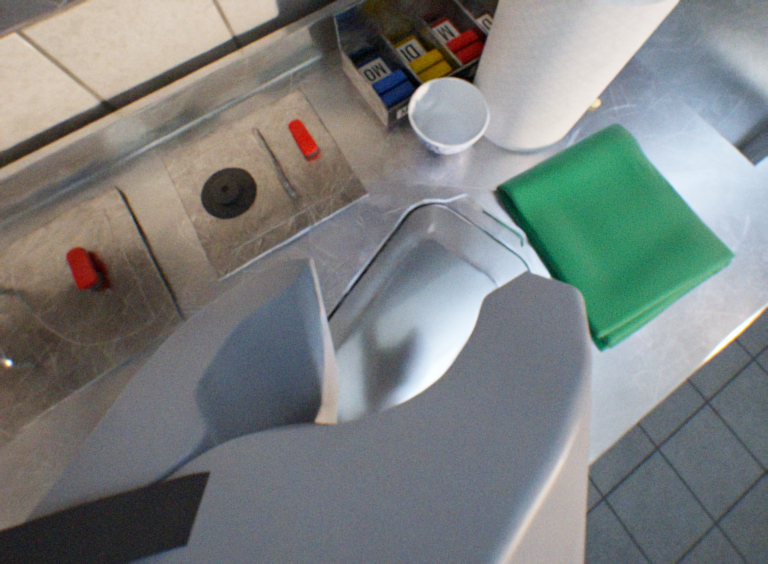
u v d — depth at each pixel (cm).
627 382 39.7
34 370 39.0
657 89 51.7
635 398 39.2
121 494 6.6
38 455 37.5
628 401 39.1
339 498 6.3
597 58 32.2
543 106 39.2
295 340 12.9
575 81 35.1
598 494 110.5
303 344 13.3
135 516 6.3
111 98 44.8
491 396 7.7
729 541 106.9
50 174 43.6
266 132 48.3
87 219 44.4
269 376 11.8
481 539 5.6
